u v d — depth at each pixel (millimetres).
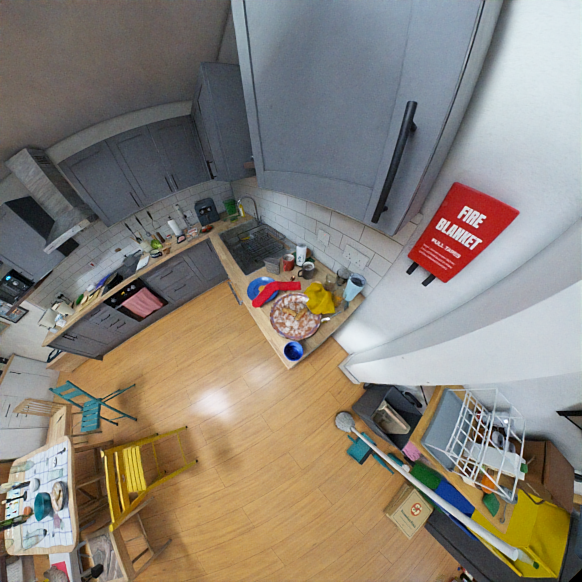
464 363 207
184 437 734
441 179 204
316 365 1232
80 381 807
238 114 467
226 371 1221
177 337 1466
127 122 476
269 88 173
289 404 1001
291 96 162
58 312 593
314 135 199
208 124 516
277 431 839
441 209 227
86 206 592
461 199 173
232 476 552
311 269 836
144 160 677
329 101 131
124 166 594
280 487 502
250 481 533
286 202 877
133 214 1010
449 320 299
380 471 483
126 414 678
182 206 1380
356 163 180
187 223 1563
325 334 605
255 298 742
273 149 310
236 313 1692
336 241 705
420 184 126
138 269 1066
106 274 1100
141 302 1162
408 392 610
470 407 230
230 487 483
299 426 860
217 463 617
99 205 614
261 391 1091
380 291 613
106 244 956
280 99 181
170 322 1613
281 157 309
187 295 1698
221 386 1114
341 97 115
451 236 233
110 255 1047
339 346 1336
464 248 212
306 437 789
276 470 604
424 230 300
